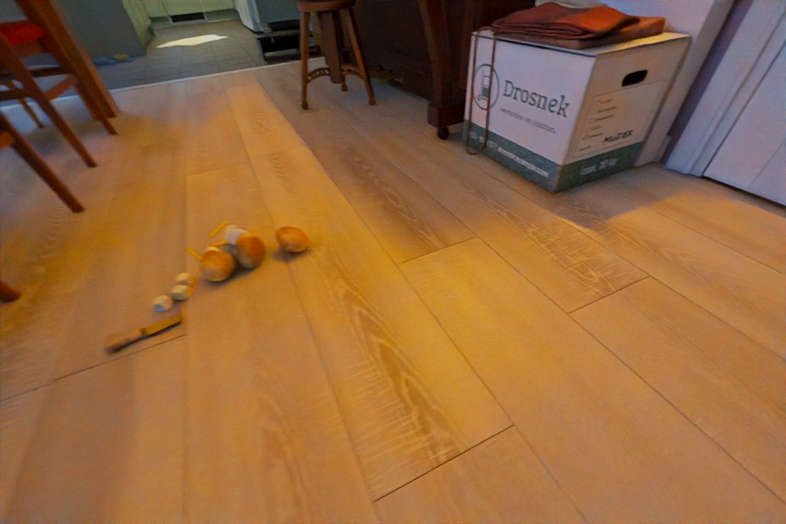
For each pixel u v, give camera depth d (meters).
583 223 0.880
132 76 2.724
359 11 1.904
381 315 0.691
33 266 0.892
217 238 0.935
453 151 1.265
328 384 0.583
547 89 0.894
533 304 0.687
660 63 0.849
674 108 0.977
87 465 0.509
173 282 0.809
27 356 0.670
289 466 0.490
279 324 0.691
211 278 0.767
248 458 0.502
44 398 0.598
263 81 2.304
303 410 0.551
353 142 1.391
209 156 1.377
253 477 0.482
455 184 1.076
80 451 0.525
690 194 0.949
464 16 1.161
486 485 0.457
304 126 1.574
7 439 0.546
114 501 0.471
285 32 2.860
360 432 0.519
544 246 0.821
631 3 0.943
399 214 0.967
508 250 0.819
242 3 4.286
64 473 0.502
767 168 0.877
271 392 0.579
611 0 0.985
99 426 0.553
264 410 0.556
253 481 0.478
